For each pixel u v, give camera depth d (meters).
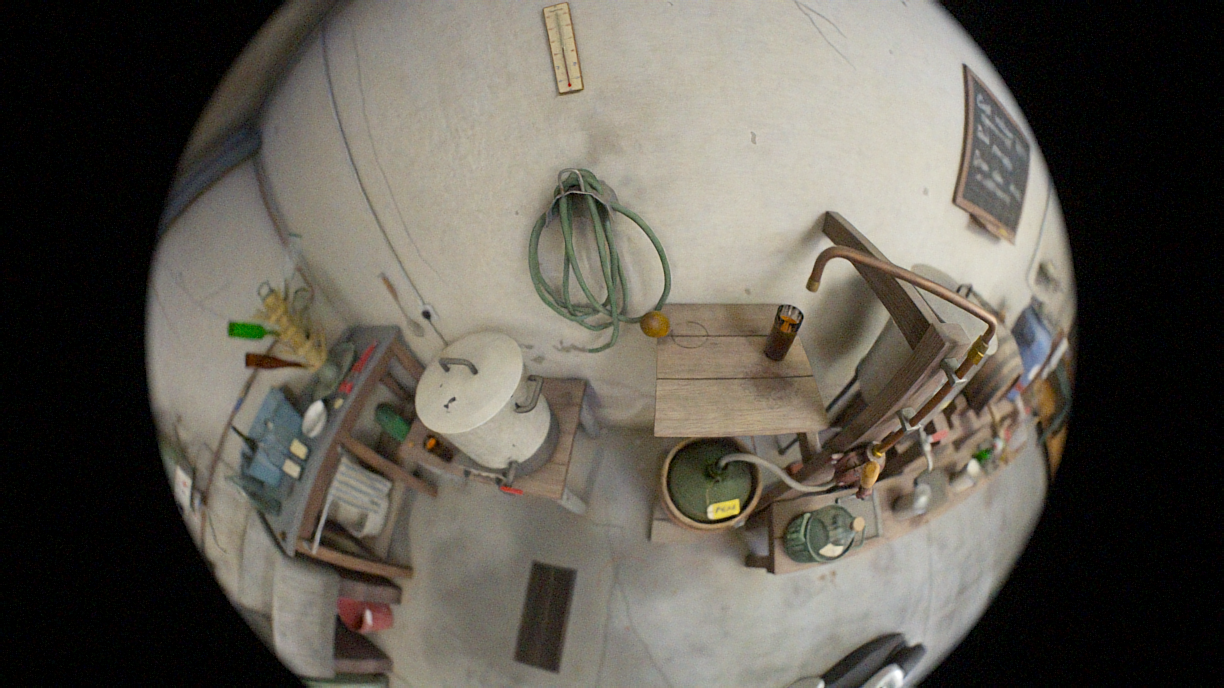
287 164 0.487
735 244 0.687
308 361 0.780
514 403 0.712
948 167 0.296
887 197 0.464
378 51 0.306
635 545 1.068
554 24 0.334
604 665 0.631
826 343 0.885
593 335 1.017
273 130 0.334
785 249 0.666
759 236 0.656
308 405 0.808
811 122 0.413
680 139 0.520
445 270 0.873
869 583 0.585
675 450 0.977
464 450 0.731
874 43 0.183
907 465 0.614
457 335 1.129
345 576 0.563
